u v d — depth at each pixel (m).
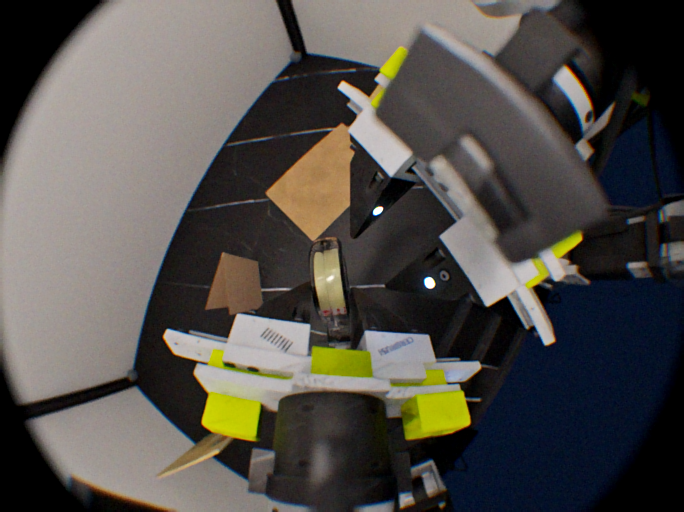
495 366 0.437
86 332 0.337
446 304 0.466
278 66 0.555
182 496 0.291
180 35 0.246
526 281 0.084
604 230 0.177
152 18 0.166
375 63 0.534
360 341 0.141
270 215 0.527
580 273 0.214
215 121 0.493
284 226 0.520
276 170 0.538
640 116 0.132
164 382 0.518
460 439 0.401
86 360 0.340
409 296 0.476
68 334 0.280
